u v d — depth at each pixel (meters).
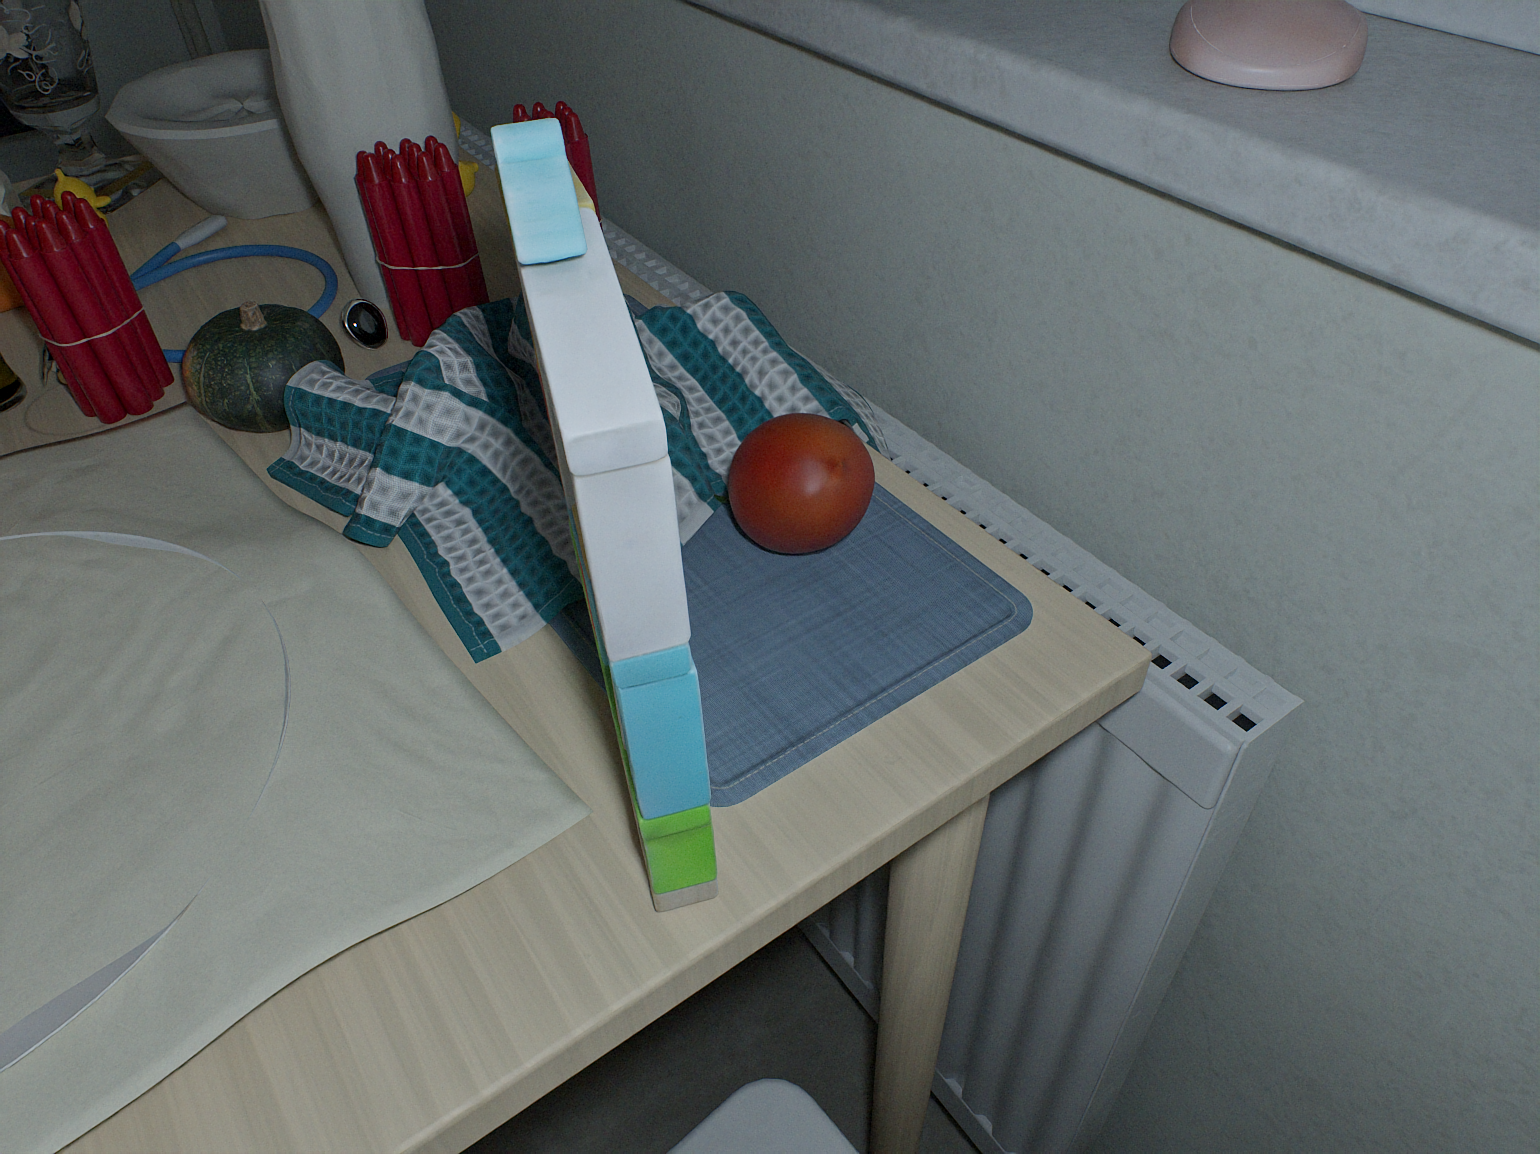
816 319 0.677
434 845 0.349
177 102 0.717
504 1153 0.976
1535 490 0.361
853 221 0.604
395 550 0.469
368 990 0.321
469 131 0.928
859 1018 1.060
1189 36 0.401
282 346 0.510
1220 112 0.378
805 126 0.604
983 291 0.541
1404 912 0.485
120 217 0.730
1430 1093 0.519
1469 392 0.366
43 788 0.357
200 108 0.720
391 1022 0.314
